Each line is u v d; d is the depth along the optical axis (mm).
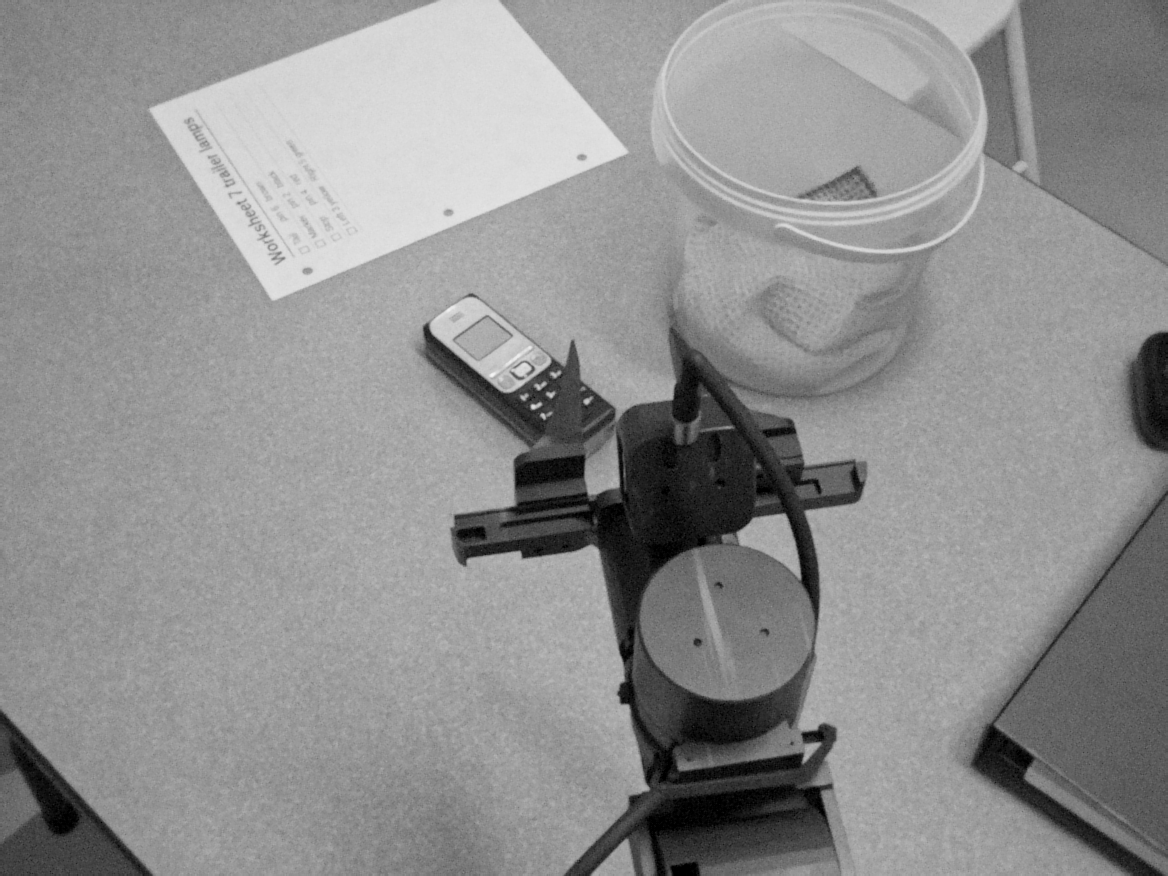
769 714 612
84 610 1048
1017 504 1095
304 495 1098
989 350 1169
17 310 1188
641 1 1379
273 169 1267
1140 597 998
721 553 627
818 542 1078
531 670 1024
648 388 1149
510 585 1059
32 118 1299
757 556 626
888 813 971
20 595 1054
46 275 1207
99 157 1275
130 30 1358
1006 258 1218
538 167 1269
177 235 1229
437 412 1137
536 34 1356
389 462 1113
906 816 970
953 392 1147
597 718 1006
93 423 1131
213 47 1346
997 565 1068
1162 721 959
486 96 1313
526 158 1274
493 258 1217
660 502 647
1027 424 1132
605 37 1354
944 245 1225
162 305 1191
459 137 1287
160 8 1373
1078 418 1135
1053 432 1128
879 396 1145
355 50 1343
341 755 992
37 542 1077
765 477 728
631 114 1303
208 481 1104
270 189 1255
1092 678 968
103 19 1365
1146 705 963
